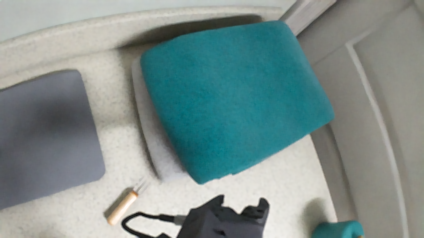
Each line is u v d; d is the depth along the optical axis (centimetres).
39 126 36.5
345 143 67.1
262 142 38.7
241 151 36.9
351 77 61.1
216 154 36.1
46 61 39.8
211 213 18.2
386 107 53.7
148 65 38.3
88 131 39.8
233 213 20.1
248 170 50.7
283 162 54.5
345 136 66.7
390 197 54.7
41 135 36.3
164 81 37.9
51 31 34.1
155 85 38.0
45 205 33.9
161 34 49.2
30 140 35.2
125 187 40.8
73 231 34.6
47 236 32.3
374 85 56.0
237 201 47.8
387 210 55.7
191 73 37.9
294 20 63.0
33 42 33.0
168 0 42.3
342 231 44.1
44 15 31.2
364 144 61.2
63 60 42.4
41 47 35.4
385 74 51.9
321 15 64.3
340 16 58.8
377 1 47.6
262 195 50.2
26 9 27.6
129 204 38.7
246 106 39.8
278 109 42.0
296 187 53.9
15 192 30.9
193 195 45.0
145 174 42.8
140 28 44.3
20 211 31.4
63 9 32.5
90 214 36.9
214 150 36.1
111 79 45.3
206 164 35.7
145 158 43.7
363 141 61.4
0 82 35.5
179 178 44.1
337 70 64.7
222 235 16.9
